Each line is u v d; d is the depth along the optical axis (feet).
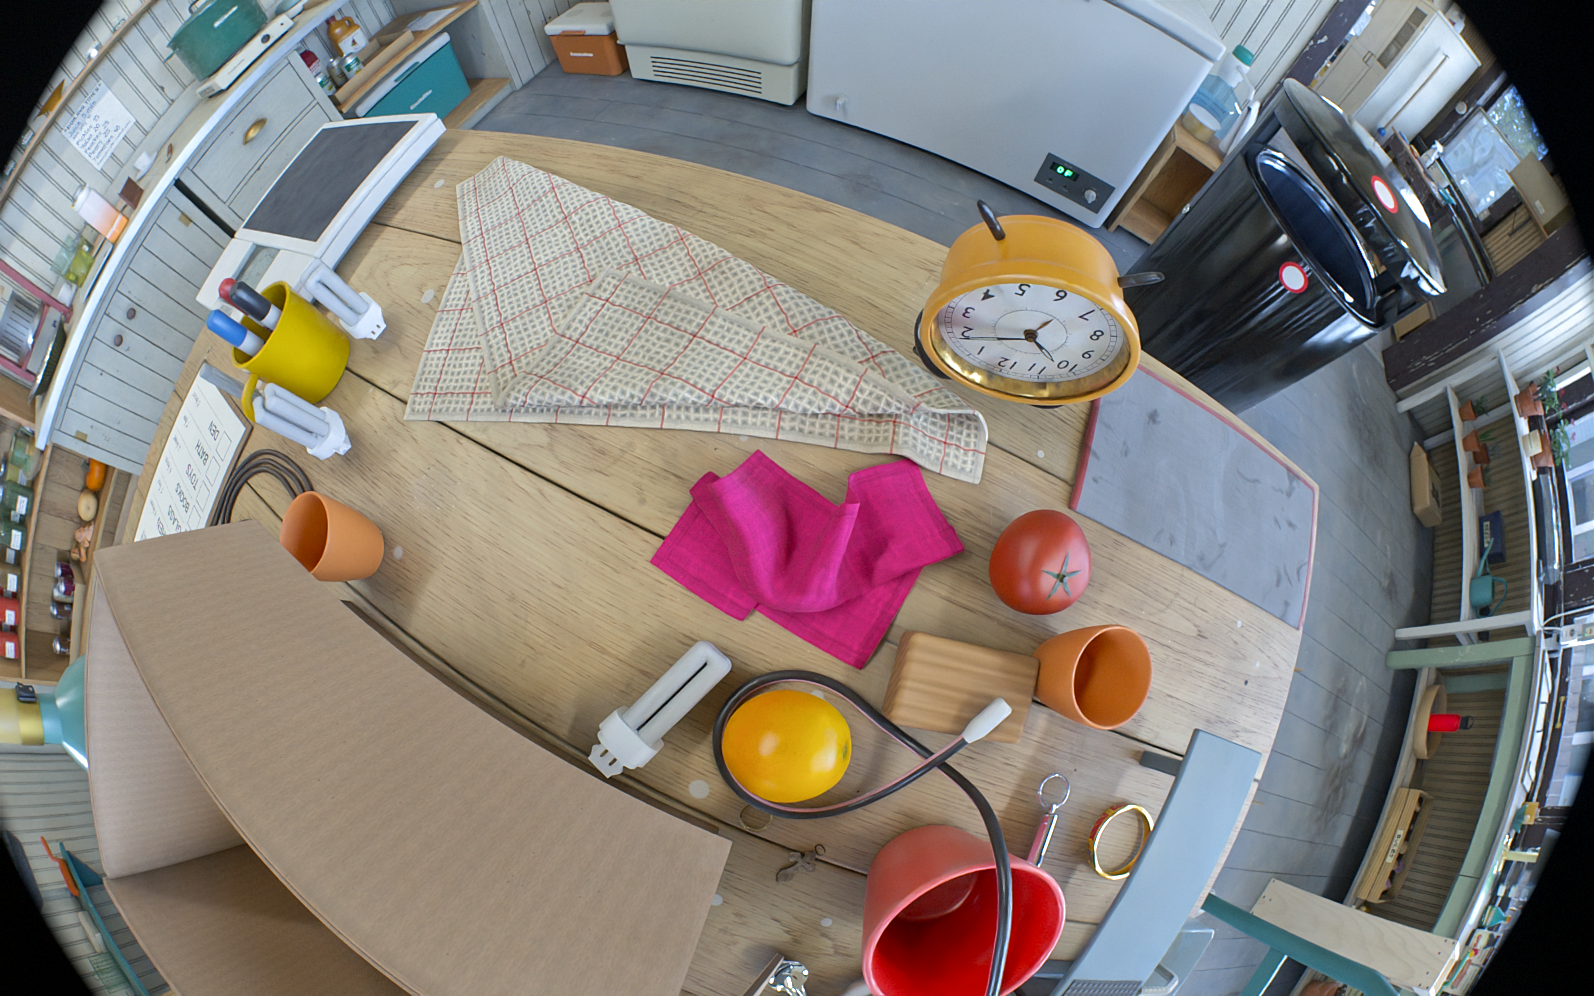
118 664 0.342
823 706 0.862
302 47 2.712
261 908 0.510
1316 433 4.172
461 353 1.165
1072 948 0.857
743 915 0.902
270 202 1.183
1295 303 1.864
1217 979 2.740
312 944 0.539
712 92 4.986
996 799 0.962
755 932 0.892
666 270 1.203
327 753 0.402
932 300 0.802
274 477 1.100
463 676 1.016
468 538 1.073
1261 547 1.073
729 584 1.046
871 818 0.957
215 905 0.398
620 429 1.129
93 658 0.282
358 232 1.248
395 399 1.151
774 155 4.705
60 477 1.767
